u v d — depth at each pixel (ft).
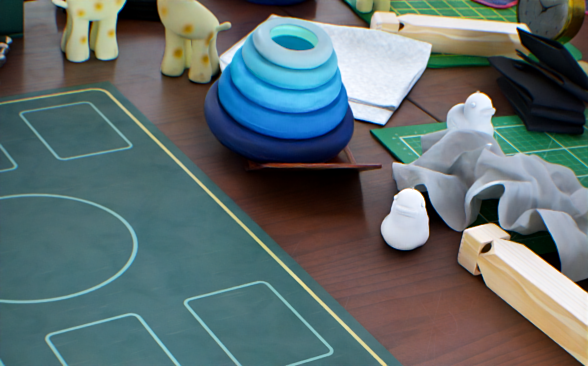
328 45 3.115
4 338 2.470
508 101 3.794
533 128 3.605
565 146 3.583
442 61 3.981
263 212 3.041
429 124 3.571
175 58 3.587
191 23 3.504
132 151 3.189
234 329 2.605
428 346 2.670
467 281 2.910
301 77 3.069
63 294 2.623
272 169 3.104
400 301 2.799
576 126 3.636
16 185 2.969
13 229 2.806
